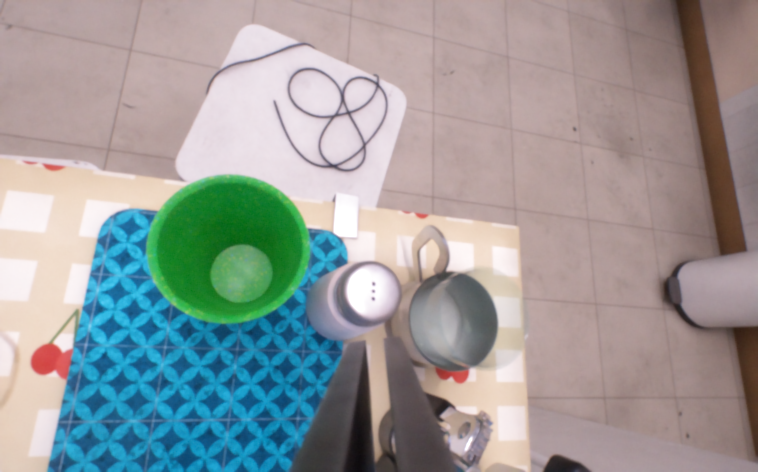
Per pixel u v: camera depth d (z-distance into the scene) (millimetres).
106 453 263
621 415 1252
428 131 1283
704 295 1315
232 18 1174
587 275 1336
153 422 275
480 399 350
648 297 1391
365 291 225
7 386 259
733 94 1561
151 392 278
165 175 1022
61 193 293
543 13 1560
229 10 1177
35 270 278
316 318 288
